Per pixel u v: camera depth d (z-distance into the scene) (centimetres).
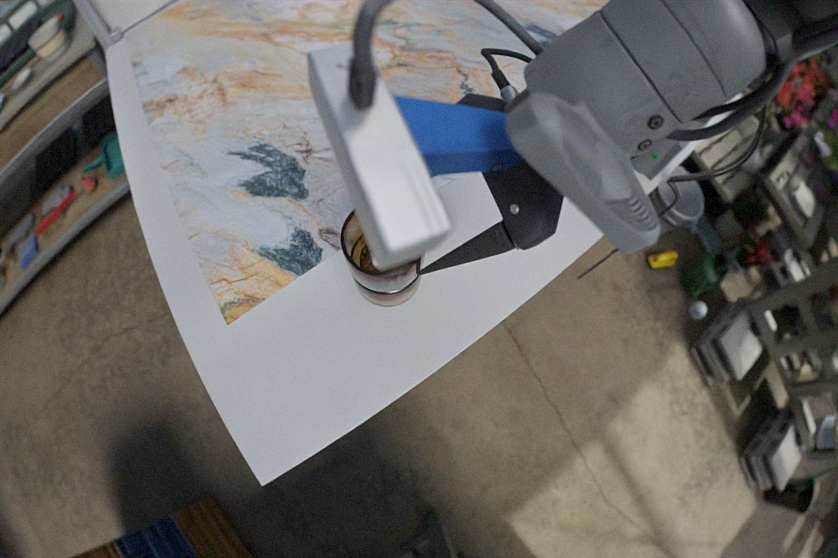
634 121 13.2
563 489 105.5
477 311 42.3
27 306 120.4
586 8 65.8
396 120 12.5
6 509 85.2
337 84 12.4
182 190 46.9
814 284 71.0
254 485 104.5
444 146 13.6
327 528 100.9
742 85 10.1
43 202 116.8
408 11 61.1
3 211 113.1
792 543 84.6
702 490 101.7
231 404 38.0
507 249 23.0
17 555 77.3
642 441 110.2
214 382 38.8
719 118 56.7
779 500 86.1
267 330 41.0
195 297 42.0
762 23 7.8
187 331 40.6
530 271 44.0
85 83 76.9
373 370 39.9
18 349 113.2
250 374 39.3
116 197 119.3
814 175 92.9
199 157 48.8
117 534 92.3
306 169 48.0
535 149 12.4
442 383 117.7
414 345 40.9
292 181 47.3
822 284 67.8
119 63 58.8
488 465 108.8
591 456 109.1
